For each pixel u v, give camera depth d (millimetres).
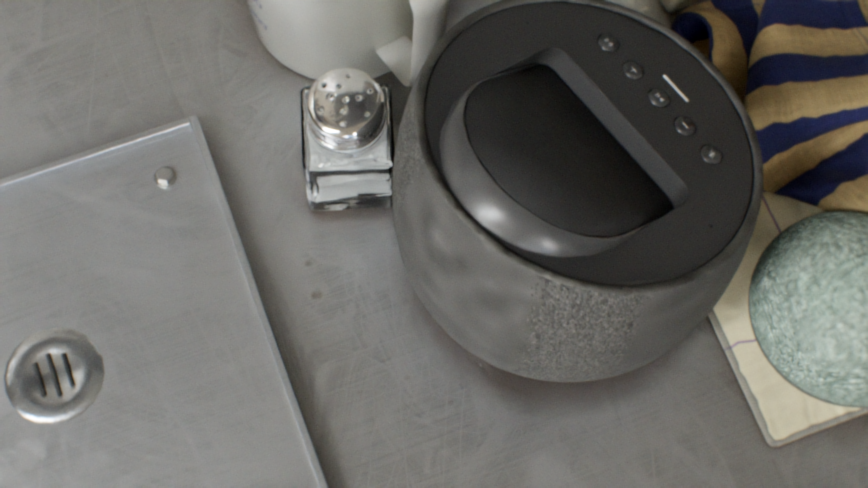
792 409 733
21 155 780
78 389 722
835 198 759
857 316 707
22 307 739
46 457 711
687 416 733
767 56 772
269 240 764
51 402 720
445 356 743
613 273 602
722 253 621
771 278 725
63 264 747
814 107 753
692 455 726
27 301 740
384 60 762
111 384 725
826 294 711
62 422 718
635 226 617
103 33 807
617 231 609
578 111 653
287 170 779
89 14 811
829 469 724
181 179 765
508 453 725
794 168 776
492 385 738
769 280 725
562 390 737
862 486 721
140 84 796
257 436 716
